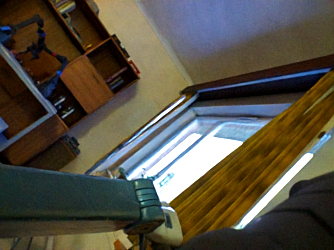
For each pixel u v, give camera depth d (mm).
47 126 2883
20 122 2793
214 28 2728
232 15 2405
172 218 629
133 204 432
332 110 1193
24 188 317
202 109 3200
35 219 313
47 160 3056
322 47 1891
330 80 1402
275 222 52
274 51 2275
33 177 333
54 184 349
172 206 1313
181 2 2901
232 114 2679
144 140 3460
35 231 338
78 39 3153
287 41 2101
